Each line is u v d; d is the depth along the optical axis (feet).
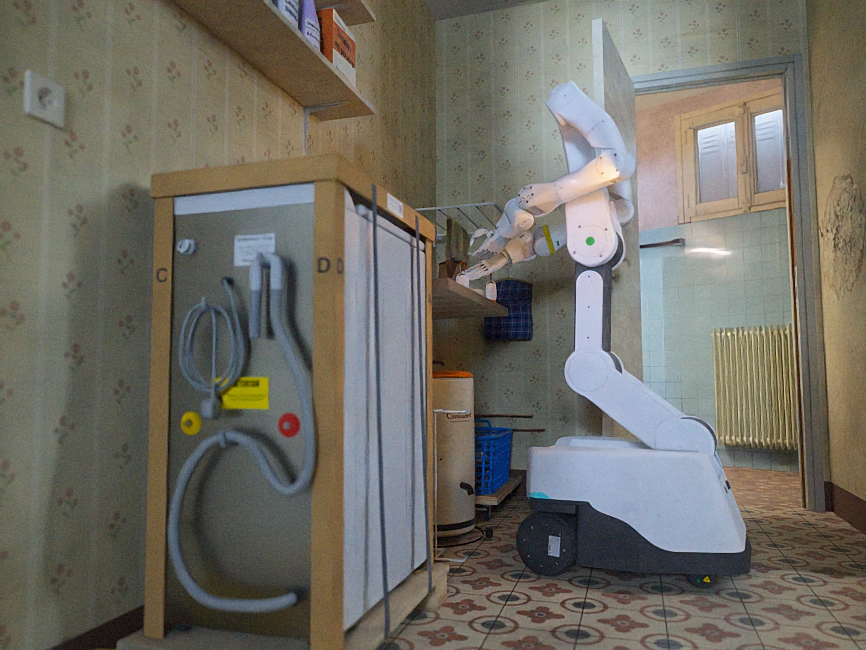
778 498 10.359
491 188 11.220
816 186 9.639
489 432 10.699
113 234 4.308
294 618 3.928
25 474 3.639
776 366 13.242
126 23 4.474
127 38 4.479
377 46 8.993
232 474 4.123
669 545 5.890
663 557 5.882
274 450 4.050
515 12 11.309
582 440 7.474
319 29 6.274
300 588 3.926
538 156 11.010
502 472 9.850
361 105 6.849
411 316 5.394
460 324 11.219
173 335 4.338
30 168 3.724
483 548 7.473
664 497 6.013
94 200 4.163
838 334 8.808
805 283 9.637
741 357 13.661
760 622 5.204
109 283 4.263
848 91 8.128
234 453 4.134
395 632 5.044
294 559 3.956
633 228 9.933
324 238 4.025
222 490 4.141
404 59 10.075
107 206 4.265
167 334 4.329
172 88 4.908
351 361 4.233
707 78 10.276
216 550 4.124
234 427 4.147
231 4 4.976
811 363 9.539
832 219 8.917
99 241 4.193
